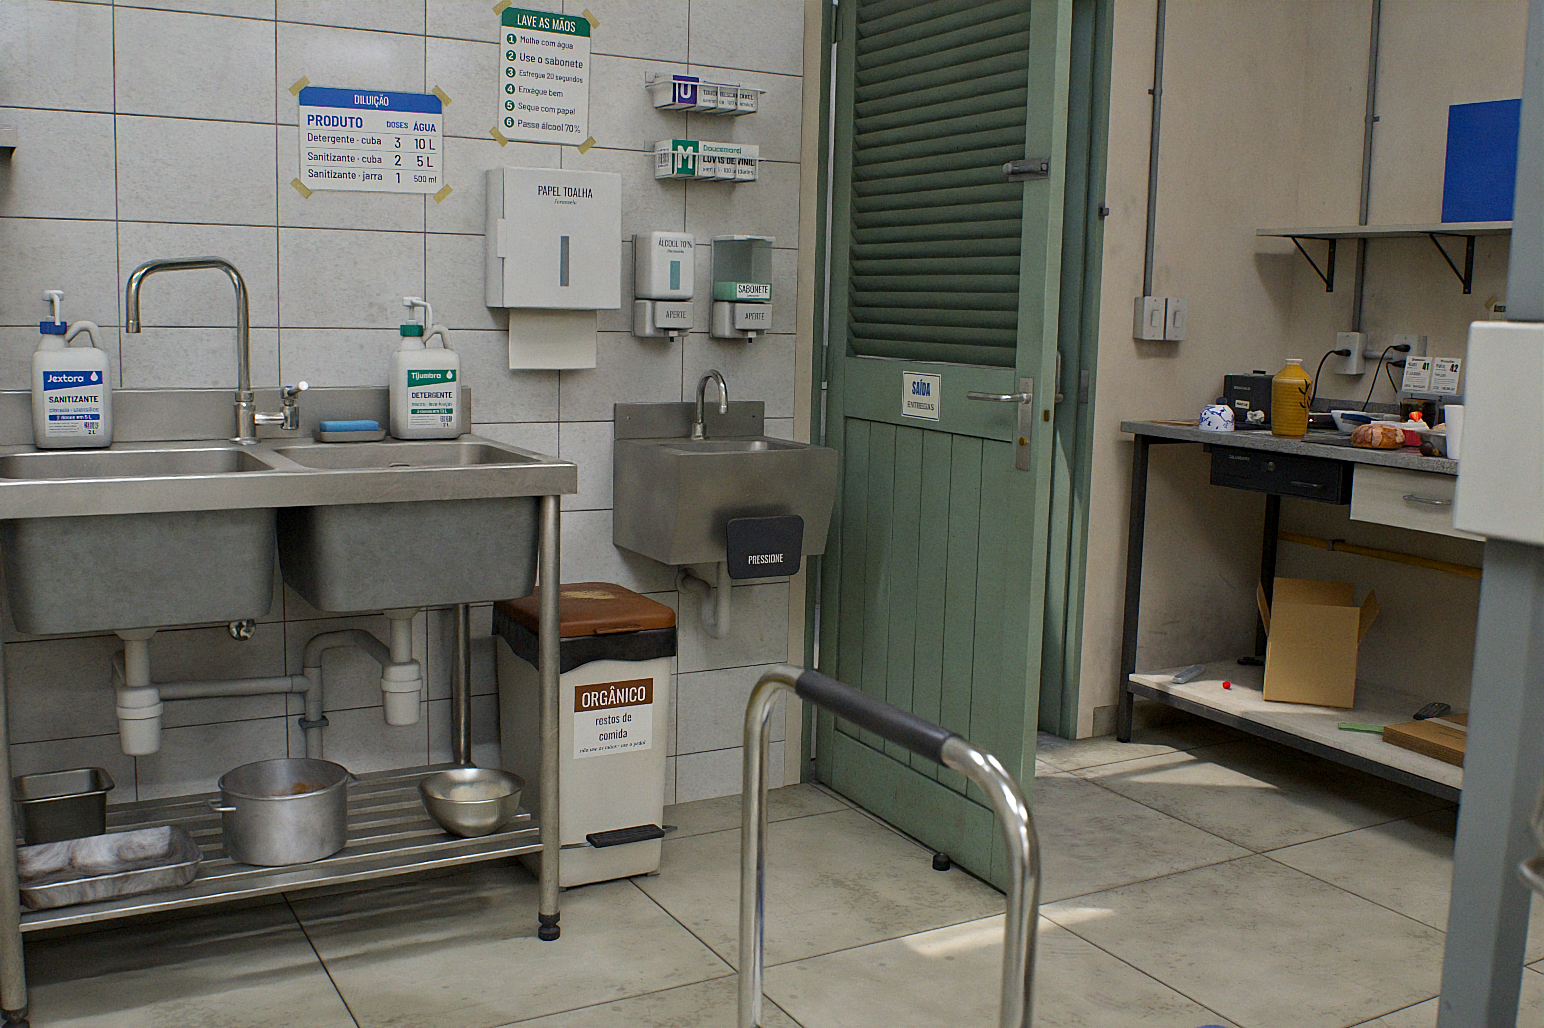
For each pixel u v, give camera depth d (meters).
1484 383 1.083
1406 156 3.961
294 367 2.956
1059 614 4.116
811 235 3.510
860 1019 2.470
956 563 3.125
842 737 3.573
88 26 2.687
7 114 2.641
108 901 2.392
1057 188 2.787
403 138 3.000
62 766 2.835
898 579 3.332
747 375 3.466
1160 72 3.945
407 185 3.017
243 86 2.836
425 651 3.169
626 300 3.291
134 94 2.742
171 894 2.431
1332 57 4.157
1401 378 4.013
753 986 1.450
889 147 3.287
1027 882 1.062
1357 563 4.171
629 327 3.303
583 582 3.216
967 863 3.117
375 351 3.032
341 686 3.089
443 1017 2.435
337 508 2.467
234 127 2.838
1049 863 3.197
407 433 2.949
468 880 3.021
